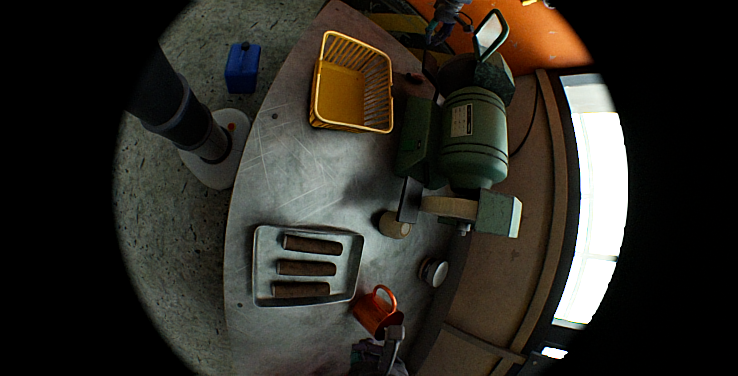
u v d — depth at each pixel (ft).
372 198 1.205
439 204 0.874
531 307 0.968
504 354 0.876
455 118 0.972
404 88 1.367
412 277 1.546
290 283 0.834
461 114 0.939
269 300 0.752
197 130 0.951
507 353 0.858
